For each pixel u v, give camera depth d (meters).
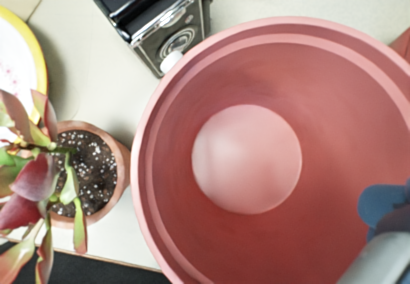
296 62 0.187
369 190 0.084
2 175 0.202
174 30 0.256
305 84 0.218
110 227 0.344
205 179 0.337
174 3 0.220
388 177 0.176
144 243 0.340
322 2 0.343
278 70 0.208
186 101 0.192
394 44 0.312
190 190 0.283
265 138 0.335
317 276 0.173
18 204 0.155
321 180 0.271
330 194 0.244
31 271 0.423
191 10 0.245
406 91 0.147
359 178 0.208
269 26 0.146
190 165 0.335
